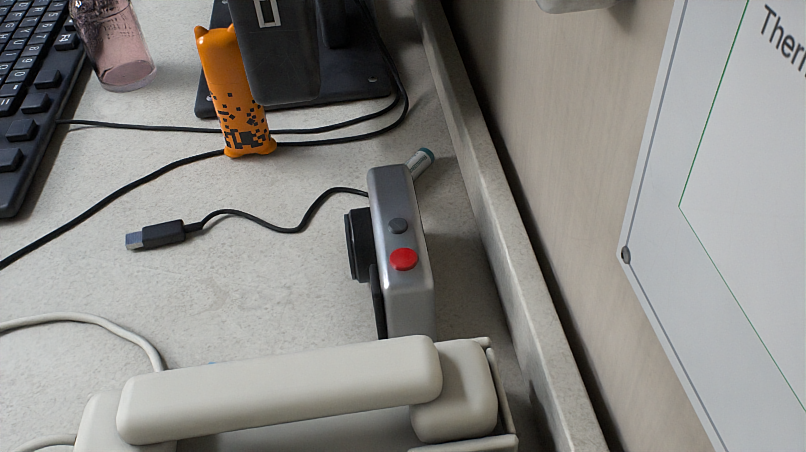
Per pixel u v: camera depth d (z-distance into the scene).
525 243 0.372
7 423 0.367
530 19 0.349
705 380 0.194
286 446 0.313
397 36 0.659
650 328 0.245
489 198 0.401
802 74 0.135
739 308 0.170
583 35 0.274
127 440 0.281
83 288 0.437
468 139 0.447
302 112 0.571
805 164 0.137
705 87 0.173
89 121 0.570
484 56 0.481
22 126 0.543
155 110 0.587
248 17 0.379
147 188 0.509
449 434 0.296
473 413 0.290
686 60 0.181
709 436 0.196
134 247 0.457
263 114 0.506
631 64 0.231
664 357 0.236
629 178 0.246
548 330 0.328
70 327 0.414
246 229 0.468
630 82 0.234
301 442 0.314
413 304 0.348
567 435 0.288
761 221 0.155
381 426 0.318
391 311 0.350
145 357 0.393
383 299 0.348
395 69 0.593
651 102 0.205
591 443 0.284
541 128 0.355
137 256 0.455
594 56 0.265
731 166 0.164
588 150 0.286
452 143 0.526
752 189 0.157
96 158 0.541
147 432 0.278
